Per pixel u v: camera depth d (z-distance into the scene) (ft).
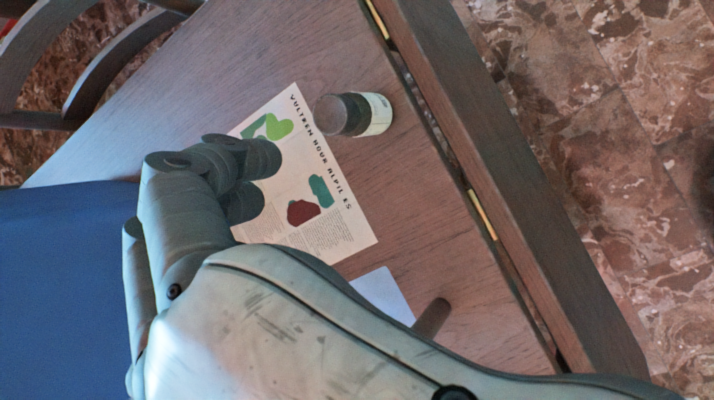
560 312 1.594
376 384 0.253
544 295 1.608
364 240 1.765
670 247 3.469
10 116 2.338
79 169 2.430
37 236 1.409
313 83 1.752
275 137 1.865
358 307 0.295
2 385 1.342
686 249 3.427
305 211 1.860
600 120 3.533
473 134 1.697
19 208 1.549
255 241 1.996
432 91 1.662
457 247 1.613
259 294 0.286
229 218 0.638
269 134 1.875
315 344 0.267
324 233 1.838
